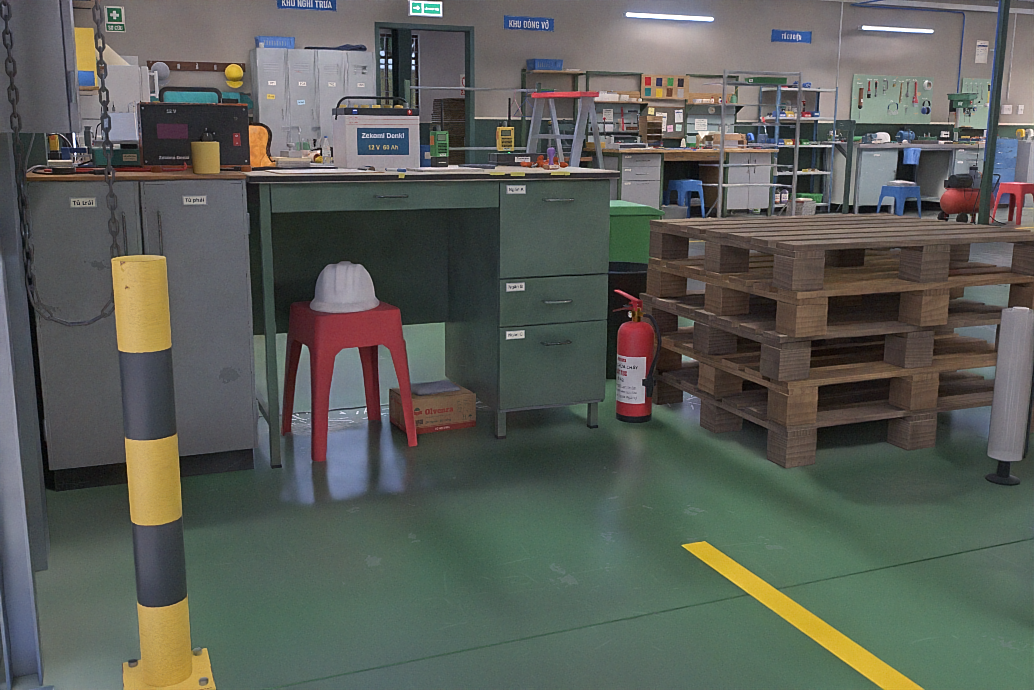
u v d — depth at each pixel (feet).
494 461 10.632
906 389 10.960
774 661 6.668
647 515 9.175
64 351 9.299
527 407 11.372
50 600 7.450
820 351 11.707
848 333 10.533
